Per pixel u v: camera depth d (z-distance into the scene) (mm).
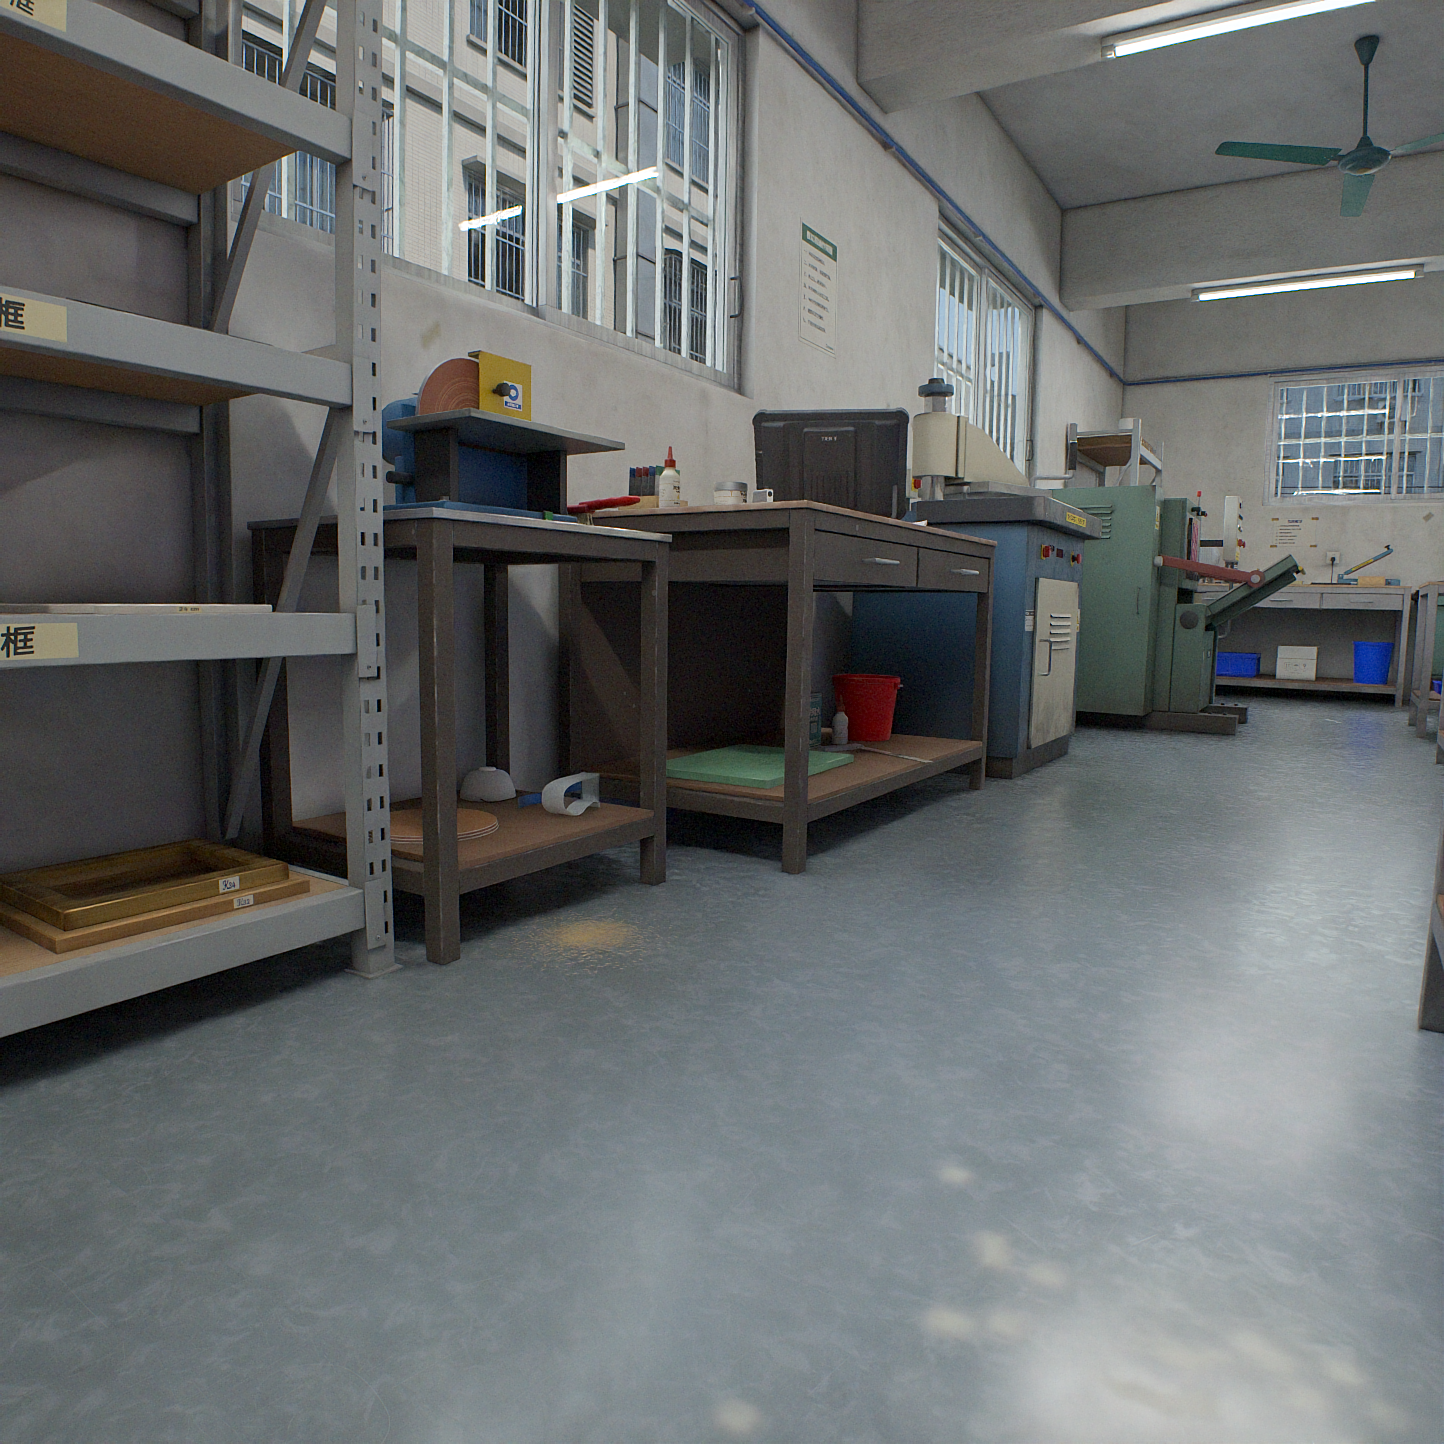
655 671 1988
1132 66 4402
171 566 1649
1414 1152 1023
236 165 1469
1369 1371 712
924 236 4272
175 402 1585
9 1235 847
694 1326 774
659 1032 1333
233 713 1730
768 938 1725
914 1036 1330
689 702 2941
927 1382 716
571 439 1781
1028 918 1852
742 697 3195
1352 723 5391
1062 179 5661
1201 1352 741
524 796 1957
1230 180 5556
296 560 1537
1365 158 4052
